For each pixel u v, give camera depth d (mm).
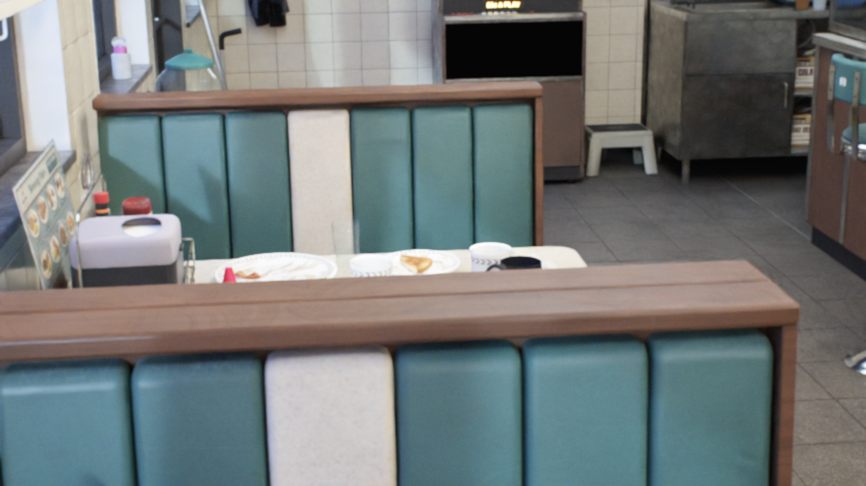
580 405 1515
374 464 1506
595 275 1619
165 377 1464
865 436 3595
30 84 2885
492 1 6469
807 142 6761
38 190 2285
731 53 6397
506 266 2364
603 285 1579
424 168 3178
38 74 2880
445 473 1517
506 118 3171
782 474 1552
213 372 1470
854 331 4430
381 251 3213
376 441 1501
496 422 1510
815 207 5372
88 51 3229
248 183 3145
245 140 3122
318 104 3169
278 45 6872
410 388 1491
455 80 6437
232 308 1513
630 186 6598
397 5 6875
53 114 2908
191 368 1471
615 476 1539
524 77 6471
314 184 3161
